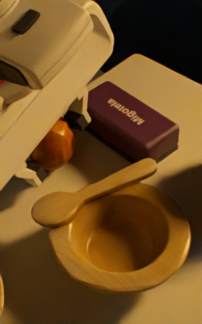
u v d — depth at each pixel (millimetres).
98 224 511
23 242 512
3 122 466
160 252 469
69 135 547
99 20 504
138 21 2097
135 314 460
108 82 612
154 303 466
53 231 482
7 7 393
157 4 2174
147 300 468
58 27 387
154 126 562
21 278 486
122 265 484
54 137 534
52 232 481
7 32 388
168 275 449
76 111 554
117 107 582
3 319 460
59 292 476
